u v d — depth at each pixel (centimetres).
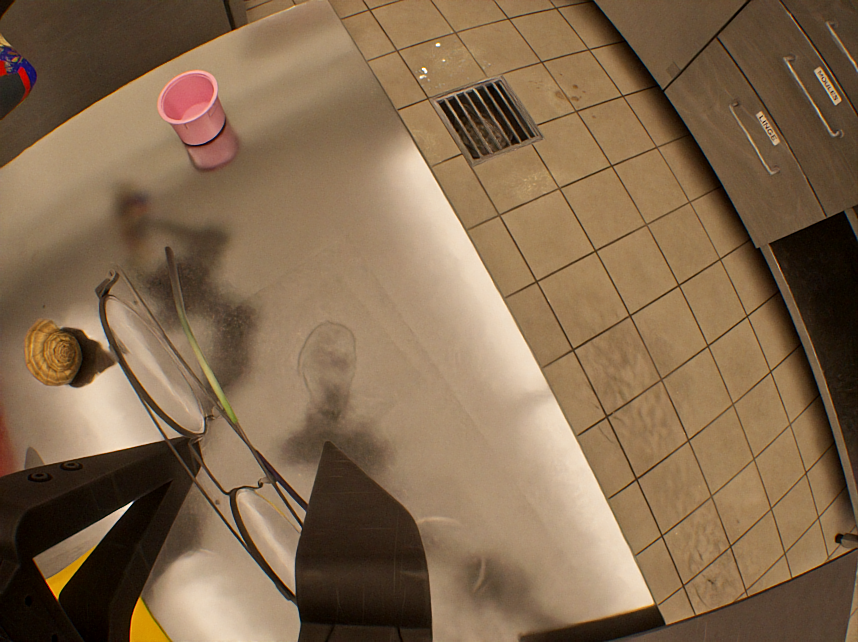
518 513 36.7
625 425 133.0
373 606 6.6
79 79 56.8
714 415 137.4
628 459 131.9
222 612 32.6
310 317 36.6
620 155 144.2
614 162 143.5
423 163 39.3
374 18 139.9
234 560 33.3
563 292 135.4
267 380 35.5
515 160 138.8
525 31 146.5
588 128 144.0
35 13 40.7
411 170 39.1
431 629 6.6
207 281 35.8
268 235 36.9
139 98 36.8
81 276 34.3
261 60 38.8
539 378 38.3
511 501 36.8
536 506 36.9
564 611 36.1
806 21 76.3
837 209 95.6
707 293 142.3
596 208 140.3
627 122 146.6
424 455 36.4
